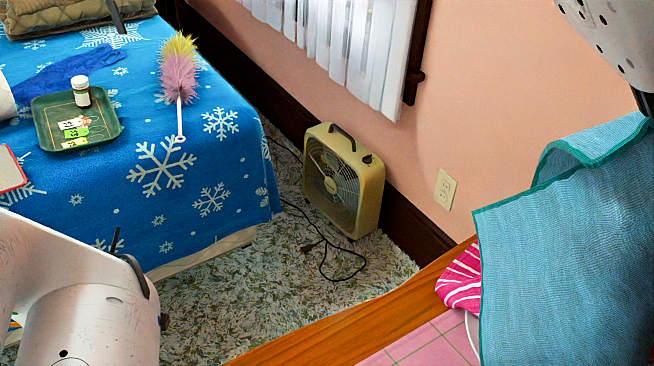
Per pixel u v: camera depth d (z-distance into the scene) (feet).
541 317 1.527
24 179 3.907
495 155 5.058
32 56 5.183
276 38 7.482
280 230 6.797
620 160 1.295
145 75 5.054
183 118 4.632
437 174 5.777
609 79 3.959
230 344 5.631
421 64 5.440
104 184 4.269
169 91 4.730
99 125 4.480
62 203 4.151
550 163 1.443
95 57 5.192
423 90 5.537
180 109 4.583
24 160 4.155
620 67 0.957
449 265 2.899
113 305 1.376
